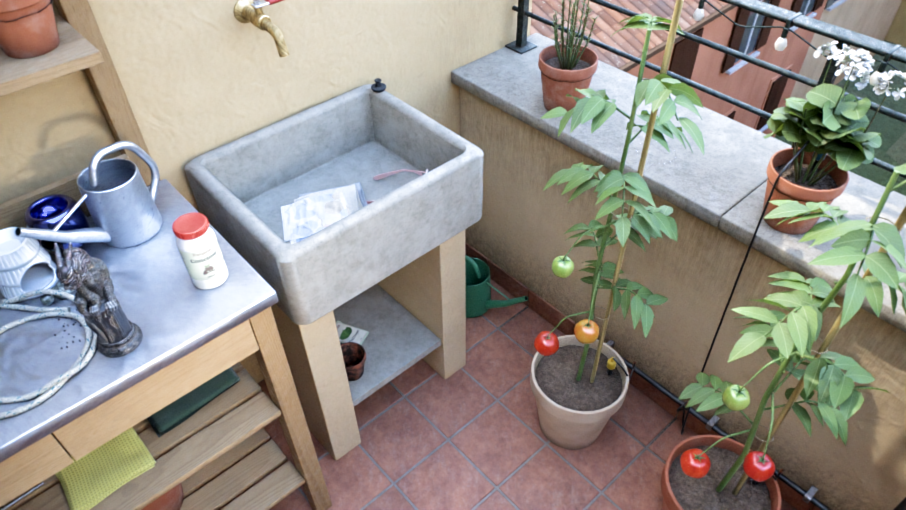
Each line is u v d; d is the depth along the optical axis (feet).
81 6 3.742
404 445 6.222
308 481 5.321
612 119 5.646
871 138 4.064
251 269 3.978
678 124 5.578
